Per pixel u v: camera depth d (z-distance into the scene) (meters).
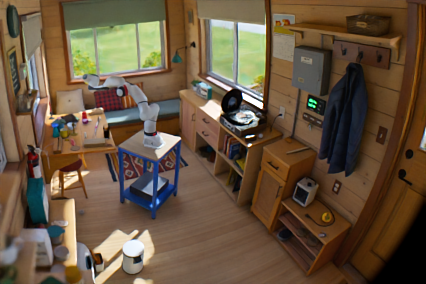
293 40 1.731
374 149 0.846
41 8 3.976
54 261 1.053
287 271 1.010
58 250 1.102
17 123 1.560
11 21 1.693
